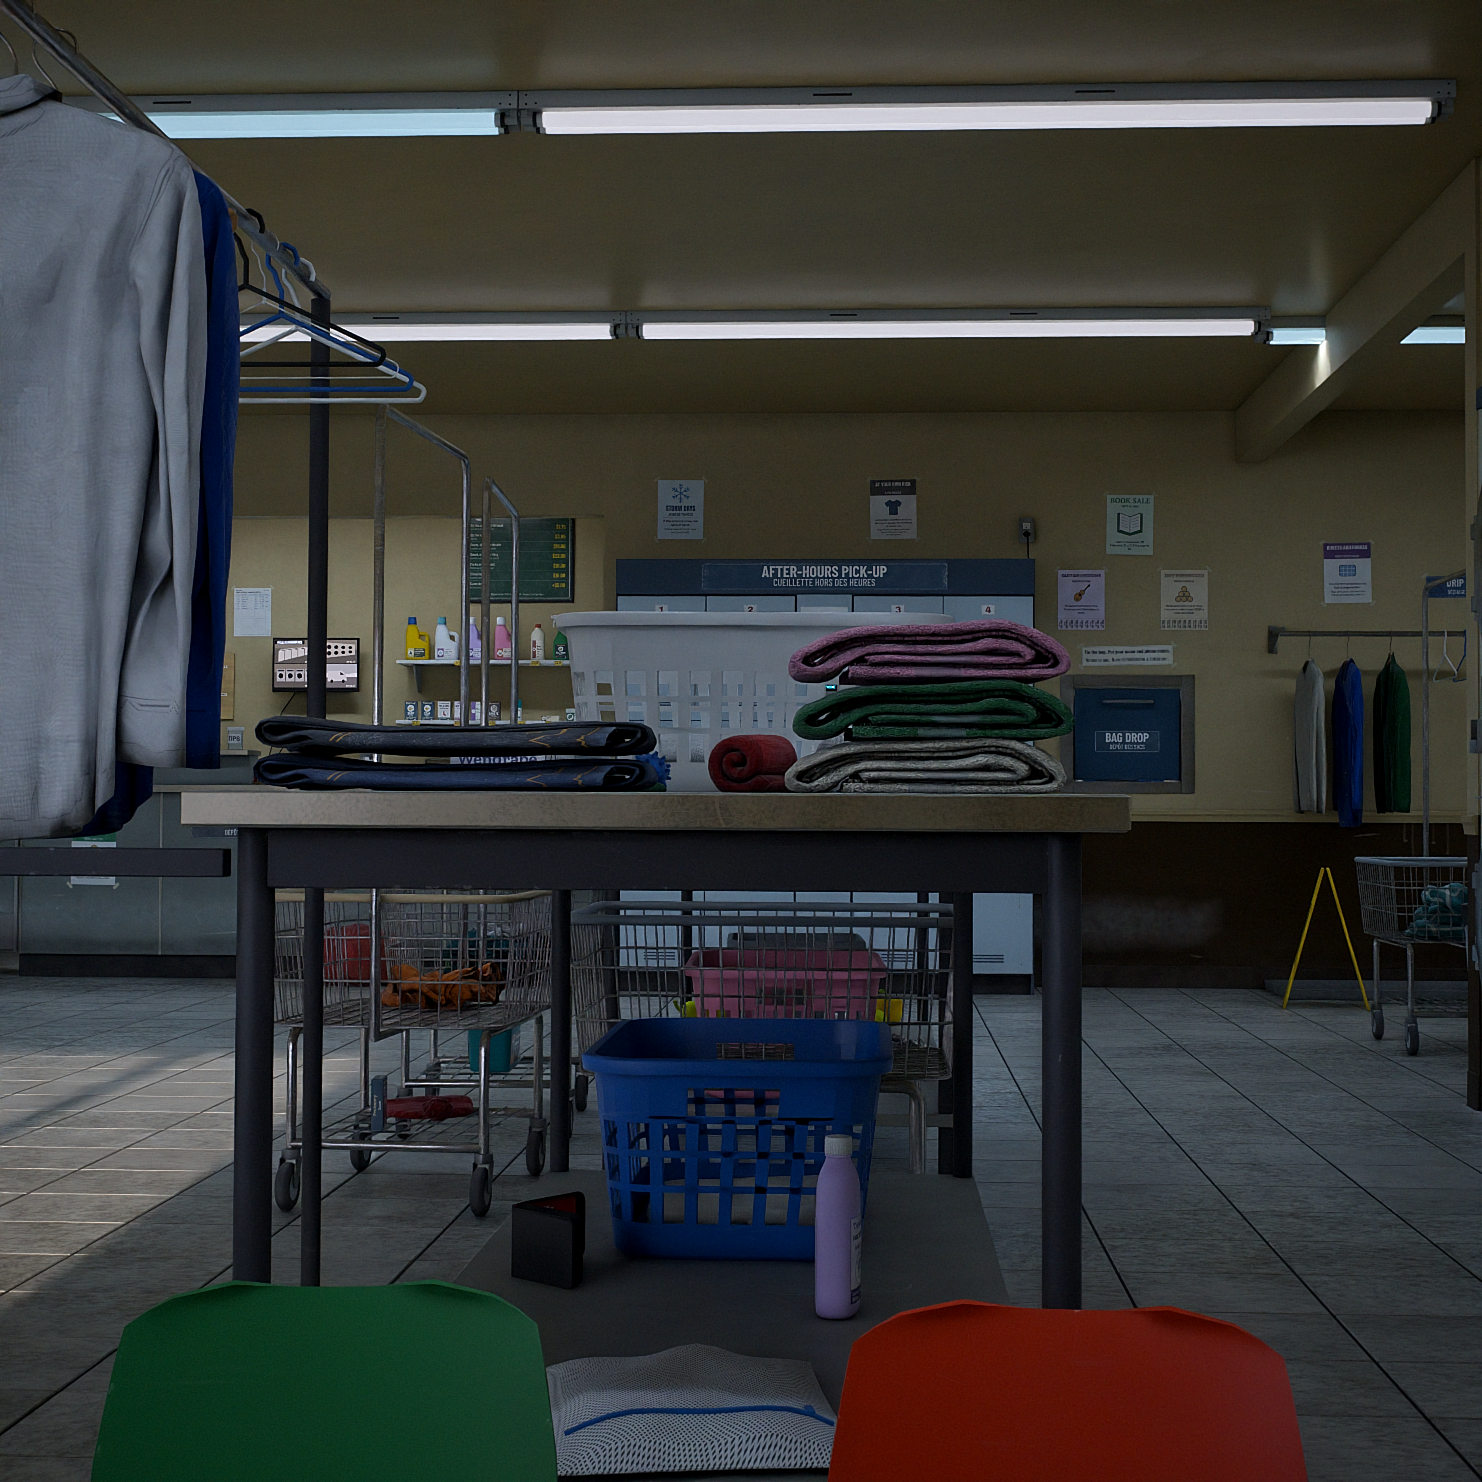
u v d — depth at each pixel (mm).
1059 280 8035
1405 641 10614
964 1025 3728
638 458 10840
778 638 3369
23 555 2251
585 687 3398
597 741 1932
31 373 2262
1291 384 9278
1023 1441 1366
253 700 13239
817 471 10790
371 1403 1420
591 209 7102
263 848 1881
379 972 4670
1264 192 6865
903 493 10764
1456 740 10587
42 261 2240
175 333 2224
